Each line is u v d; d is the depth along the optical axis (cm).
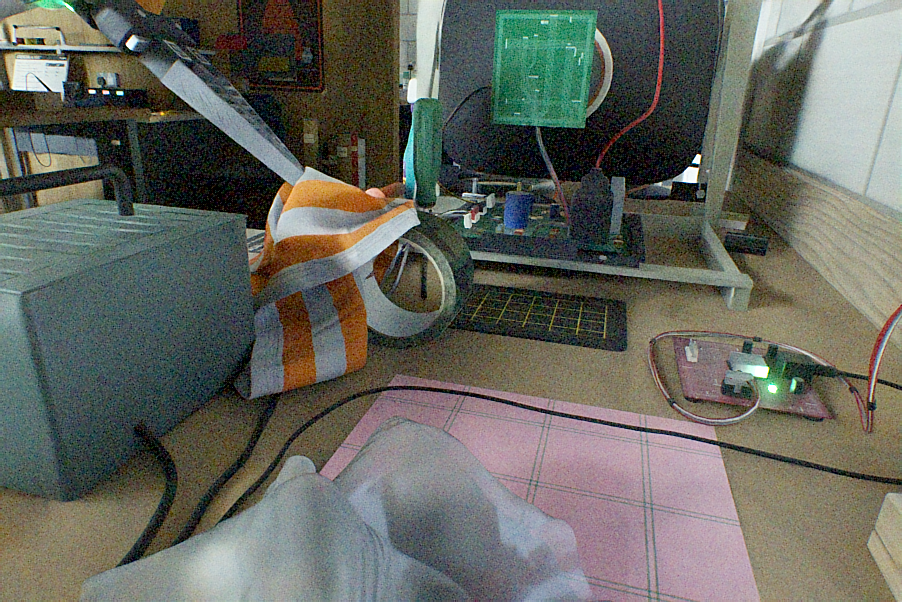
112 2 42.3
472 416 41.5
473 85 85.3
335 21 332.1
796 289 71.0
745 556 29.9
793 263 81.8
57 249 33.3
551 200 113.1
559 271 74.6
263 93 357.9
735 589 27.9
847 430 41.6
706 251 81.2
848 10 84.8
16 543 29.2
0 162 424.2
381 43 329.3
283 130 352.2
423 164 57.1
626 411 43.0
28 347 28.0
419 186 58.4
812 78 96.7
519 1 80.0
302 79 348.4
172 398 37.6
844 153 79.3
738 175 134.1
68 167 415.5
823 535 31.6
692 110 83.9
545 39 59.0
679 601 27.1
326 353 44.3
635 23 76.2
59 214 41.4
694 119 84.9
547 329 56.1
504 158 91.4
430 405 42.7
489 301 62.7
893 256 58.5
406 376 46.7
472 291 65.5
